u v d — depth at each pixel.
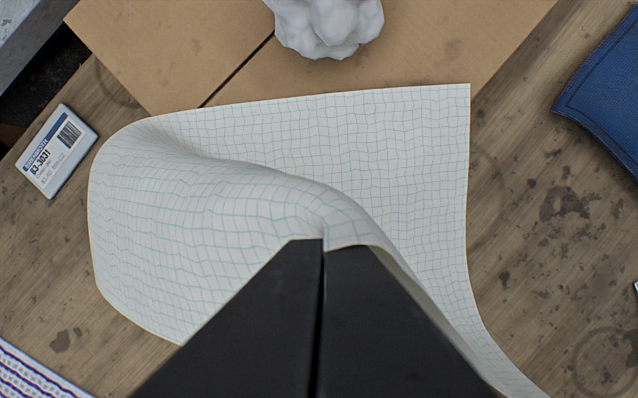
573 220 0.402
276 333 0.055
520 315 0.397
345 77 0.291
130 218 0.197
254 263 0.138
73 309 0.448
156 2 0.312
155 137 0.261
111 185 0.223
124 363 0.435
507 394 0.152
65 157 0.460
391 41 0.290
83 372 0.439
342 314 0.060
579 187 0.405
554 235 0.403
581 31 0.422
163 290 0.176
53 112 0.468
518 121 0.420
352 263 0.083
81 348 0.442
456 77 0.283
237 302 0.066
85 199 0.461
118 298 0.219
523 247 0.405
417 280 0.107
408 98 0.278
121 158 0.230
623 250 0.392
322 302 0.091
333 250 0.092
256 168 0.154
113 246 0.216
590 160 0.407
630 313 0.384
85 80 0.476
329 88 0.291
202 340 0.054
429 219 0.286
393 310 0.060
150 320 0.191
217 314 0.062
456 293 0.280
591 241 0.397
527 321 0.396
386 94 0.280
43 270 0.457
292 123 0.290
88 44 0.315
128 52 0.310
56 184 0.458
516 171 0.415
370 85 0.289
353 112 0.284
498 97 0.425
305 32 0.241
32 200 0.467
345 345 0.051
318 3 0.225
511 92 0.424
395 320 0.057
